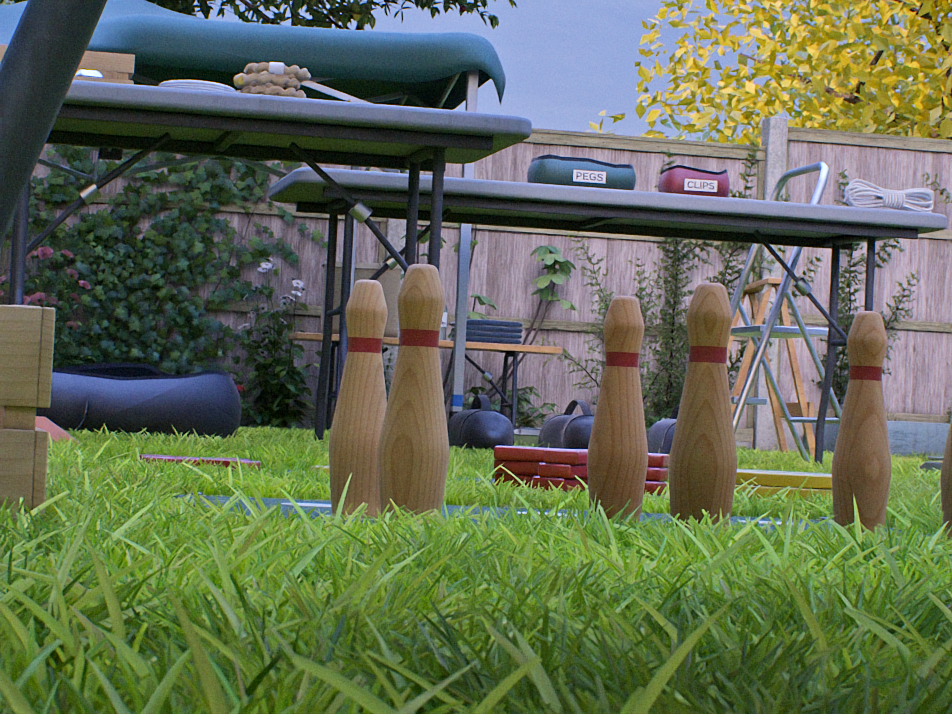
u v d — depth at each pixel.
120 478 2.365
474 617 0.952
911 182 11.539
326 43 6.591
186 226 10.611
